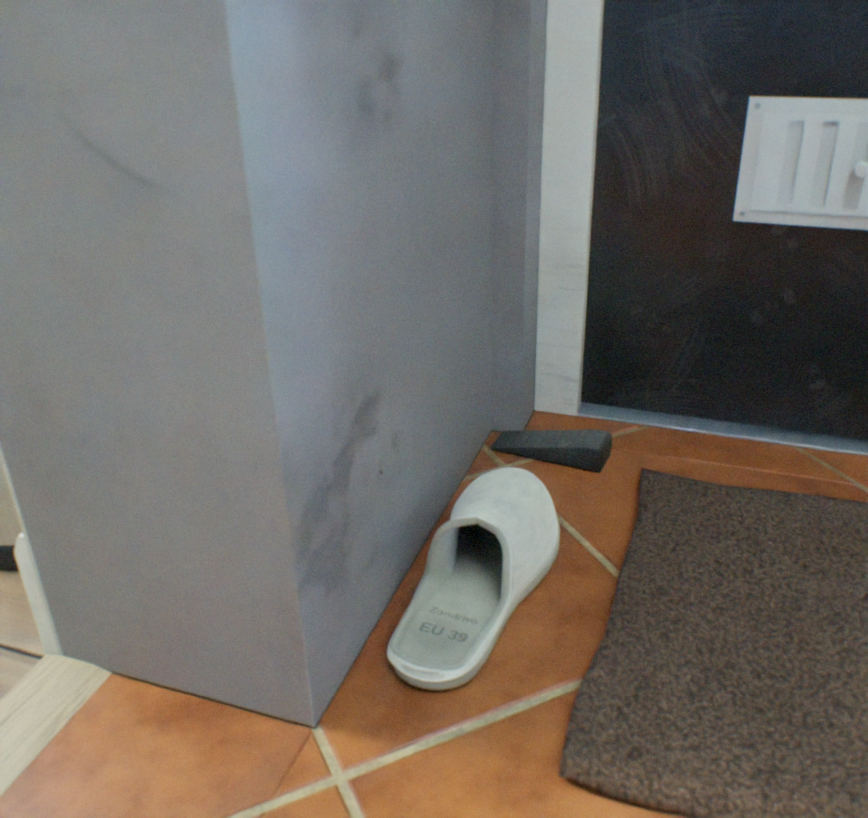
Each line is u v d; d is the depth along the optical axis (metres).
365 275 0.633
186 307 0.522
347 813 0.596
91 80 0.474
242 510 0.583
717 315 0.966
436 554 0.766
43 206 0.524
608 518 0.878
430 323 0.781
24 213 0.531
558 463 0.965
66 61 0.474
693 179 0.910
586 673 0.685
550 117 0.911
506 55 0.840
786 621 0.734
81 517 0.642
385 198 0.648
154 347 0.544
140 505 0.615
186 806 0.605
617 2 0.860
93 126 0.487
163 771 0.630
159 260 0.513
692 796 0.585
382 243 0.654
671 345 0.999
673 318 0.984
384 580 0.760
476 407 0.962
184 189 0.485
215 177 0.475
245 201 0.475
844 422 0.972
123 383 0.567
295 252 0.531
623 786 0.594
